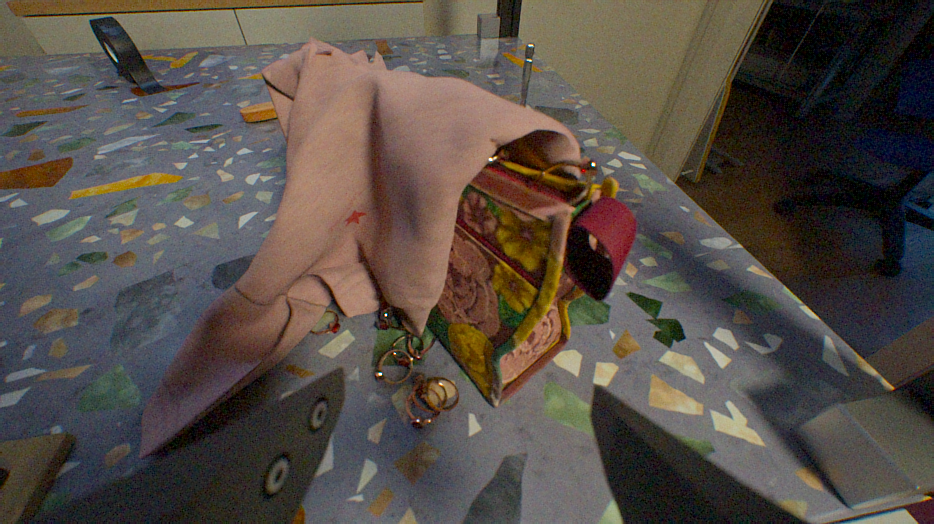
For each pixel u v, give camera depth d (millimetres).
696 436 189
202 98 515
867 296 1262
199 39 838
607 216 123
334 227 209
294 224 190
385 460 182
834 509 166
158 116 473
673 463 65
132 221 318
